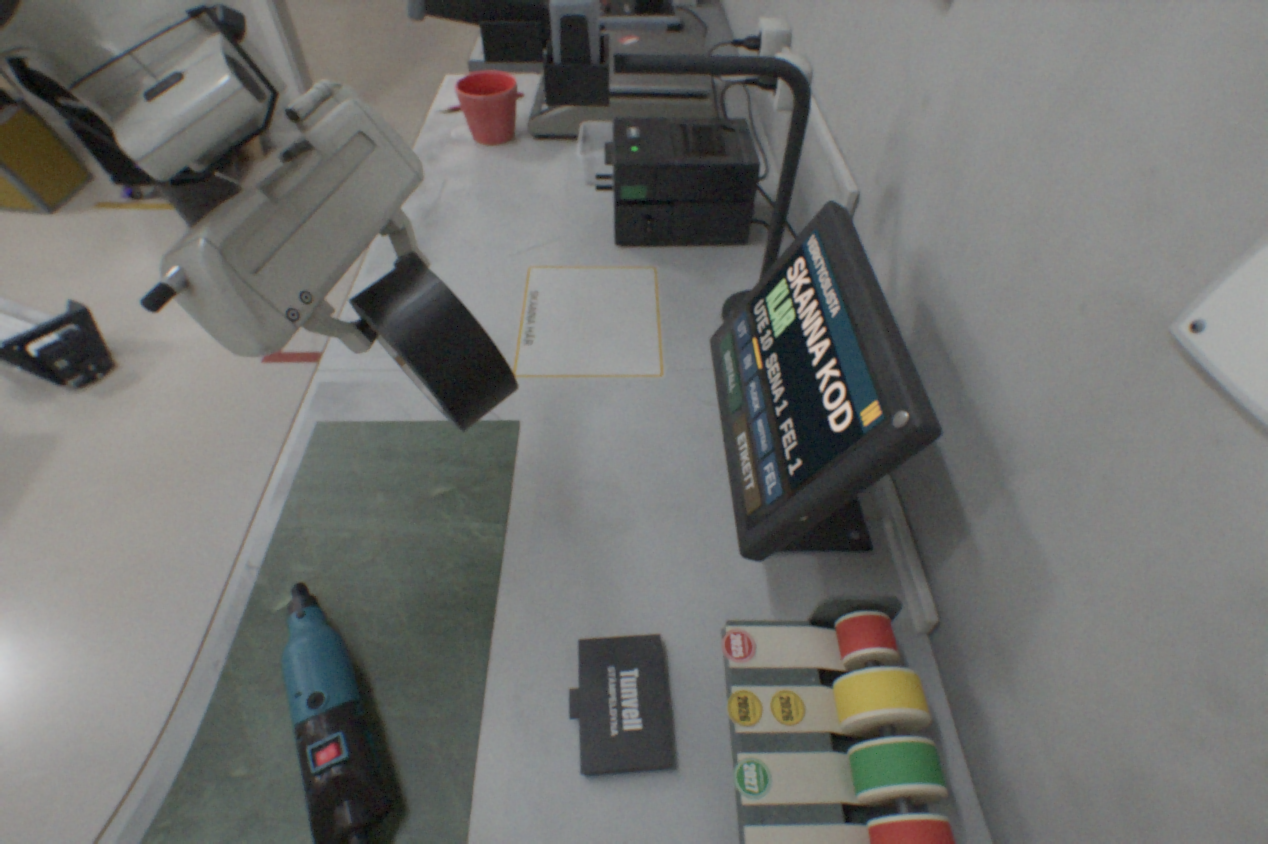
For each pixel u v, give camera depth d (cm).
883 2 67.3
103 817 125.5
